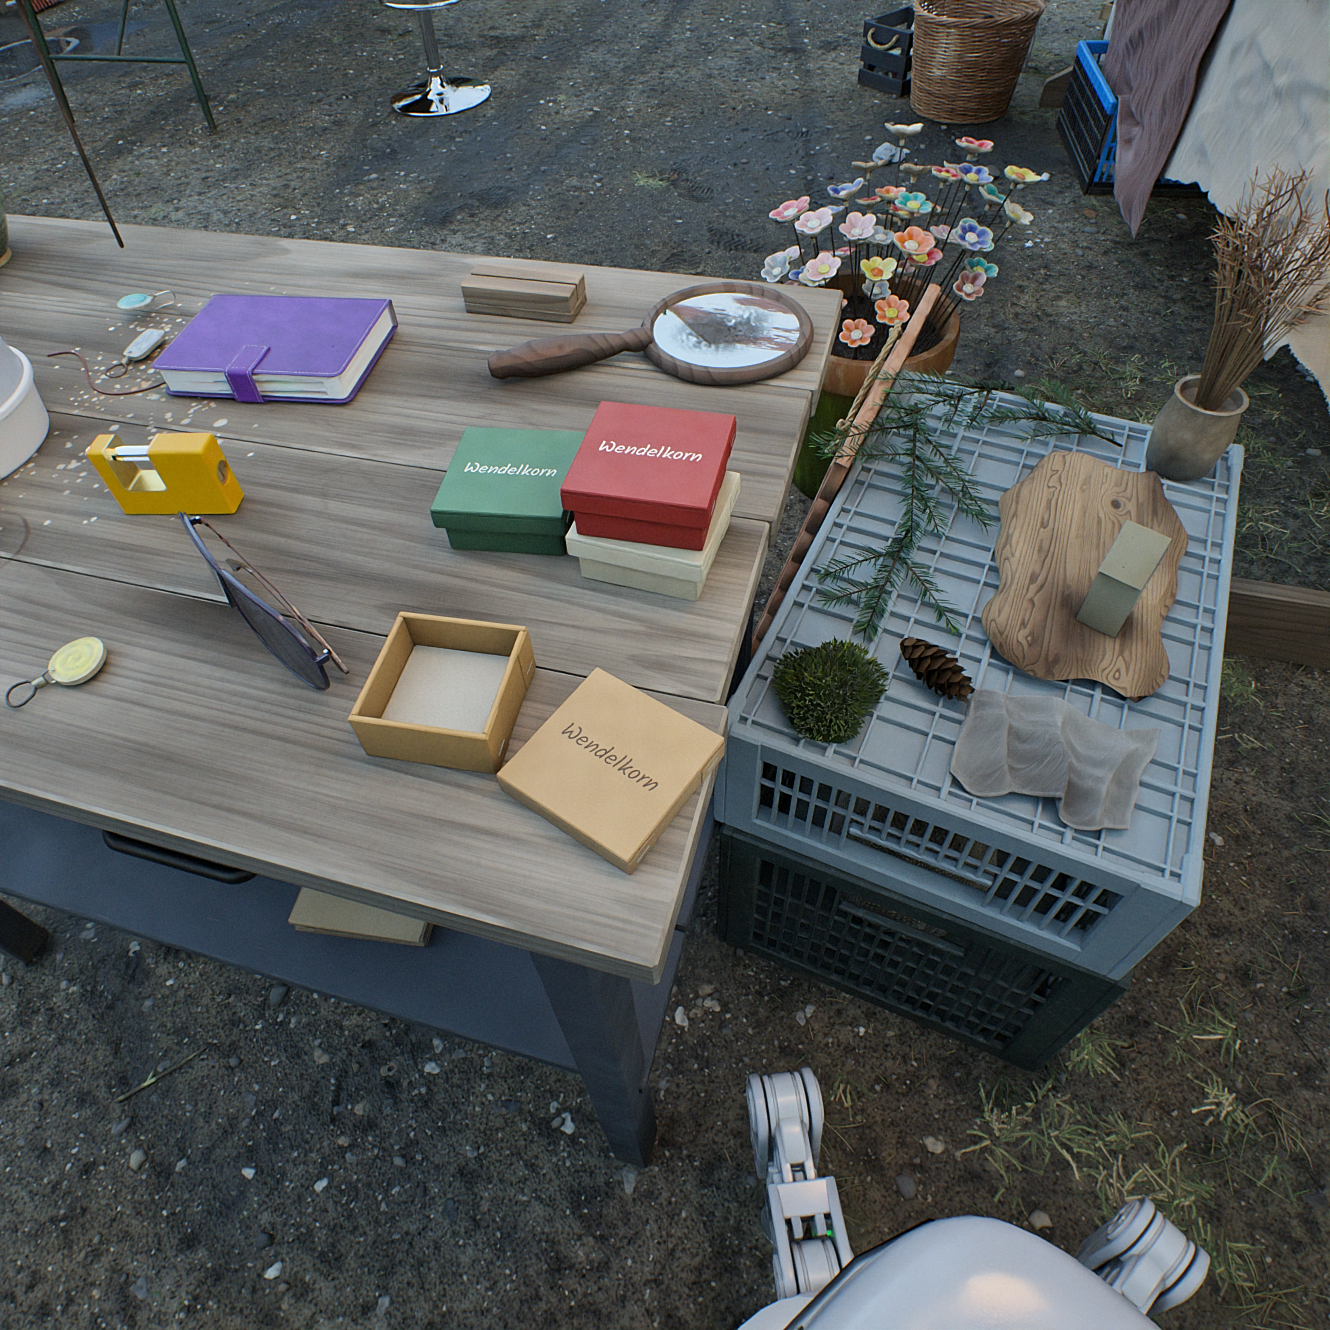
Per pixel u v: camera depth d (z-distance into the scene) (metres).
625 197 2.523
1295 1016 1.039
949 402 0.982
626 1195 0.959
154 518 0.558
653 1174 0.971
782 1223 0.723
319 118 3.051
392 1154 0.996
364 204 2.585
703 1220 0.941
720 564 0.506
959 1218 0.276
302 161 2.816
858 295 1.563
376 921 0.843
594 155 2.723
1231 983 1.067
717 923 1.102
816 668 0.783
